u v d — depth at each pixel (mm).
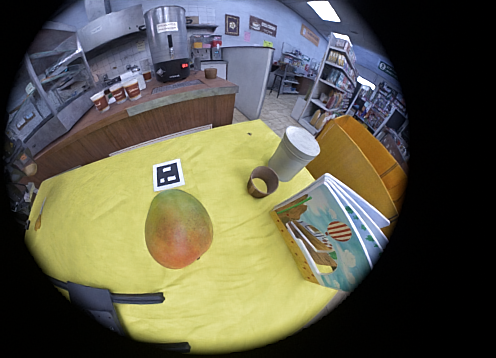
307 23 1348
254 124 465
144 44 1405
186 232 121
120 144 451
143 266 136
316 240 121
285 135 222
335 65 671
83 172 303
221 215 229
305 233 146
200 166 327
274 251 152
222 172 310
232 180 291
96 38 659
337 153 254
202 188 280
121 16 614
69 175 283
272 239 173
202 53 1704
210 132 433
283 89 2909
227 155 352
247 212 228
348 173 204
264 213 220
